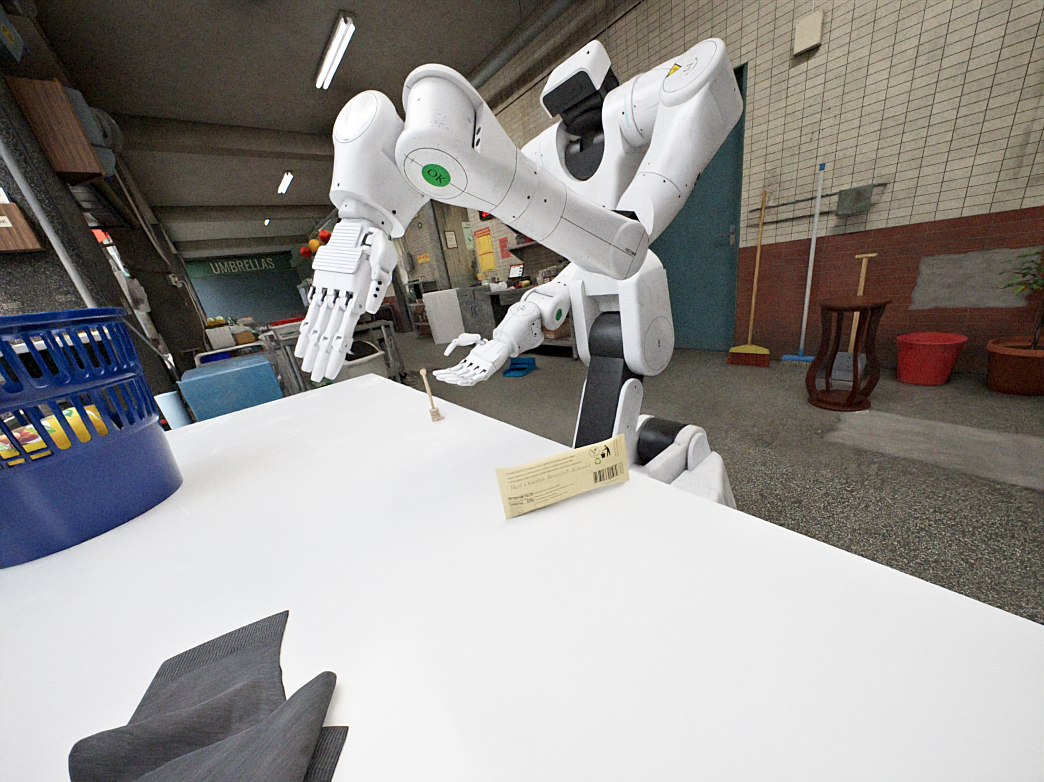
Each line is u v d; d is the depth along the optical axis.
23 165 1.209
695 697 0.217
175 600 0.360
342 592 0.337
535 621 0.280
